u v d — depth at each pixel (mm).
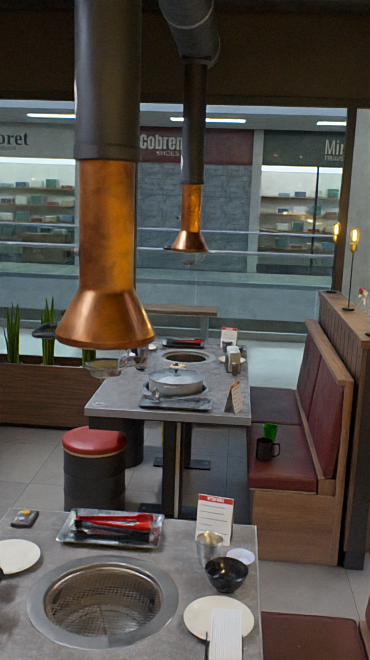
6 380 4651
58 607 1578
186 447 4118
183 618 1542
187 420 2996
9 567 1712
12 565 1722
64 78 4500
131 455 4101
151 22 4378
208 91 4441
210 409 3001
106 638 1458
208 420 2988
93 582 1686
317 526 3054
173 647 1441
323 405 3296
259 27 4330
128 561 1767
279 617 2008
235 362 3645
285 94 4404
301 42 4328
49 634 1465
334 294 4157
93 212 1353
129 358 3922
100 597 1623
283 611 2736
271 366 6729
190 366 3822
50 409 4670
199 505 1891
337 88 4370
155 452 4375
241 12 4320
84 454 3304
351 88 4363
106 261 1372
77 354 6937
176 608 1573
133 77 1315
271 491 3052
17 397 4671
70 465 3369
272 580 2956
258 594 1645
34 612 1539
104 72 1284
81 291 1406
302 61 4352
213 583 1627
